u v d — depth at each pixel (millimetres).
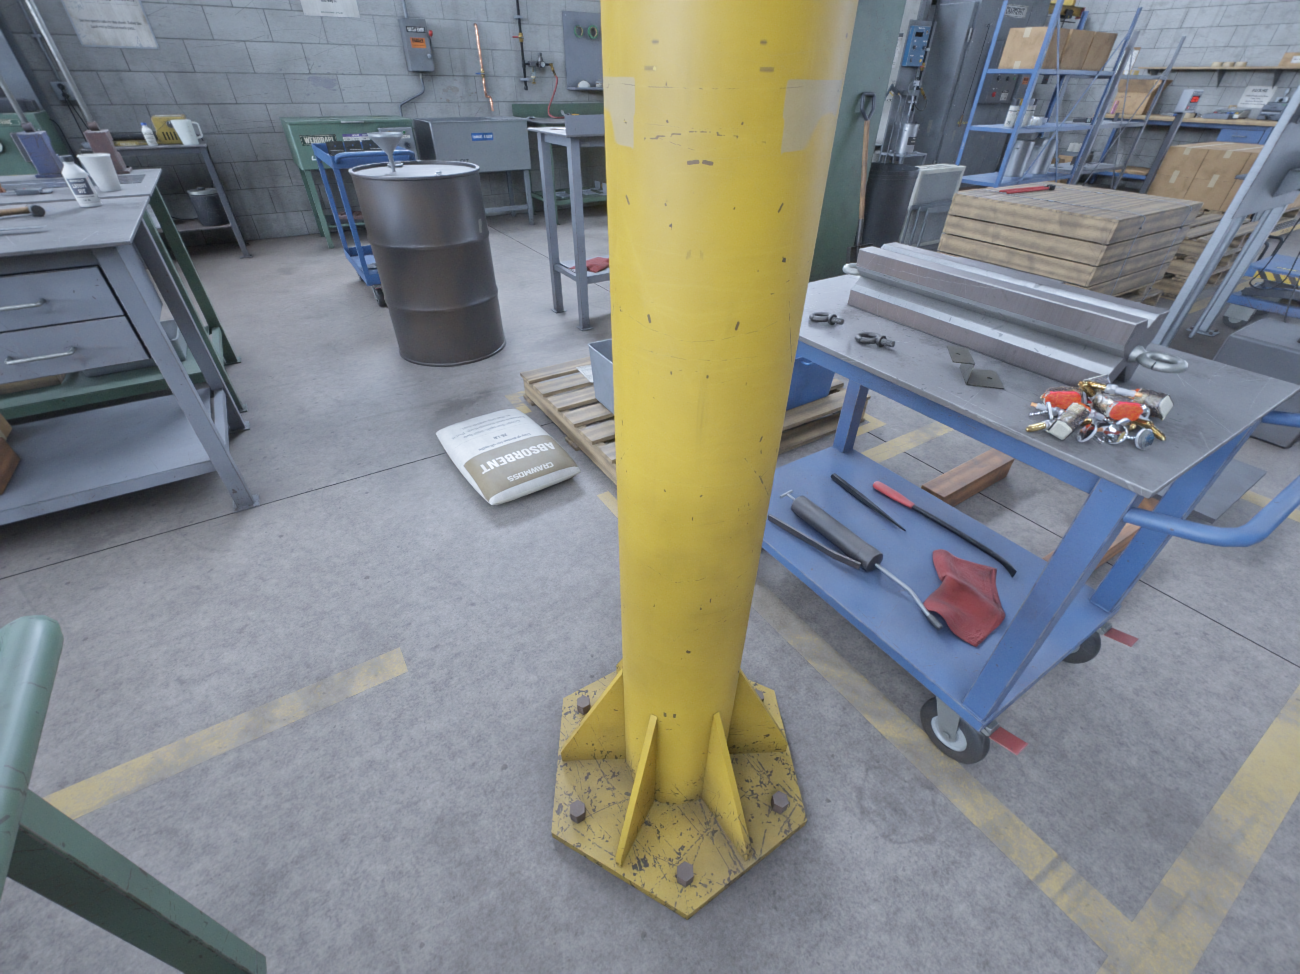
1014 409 916
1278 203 2905
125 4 3992
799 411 2300
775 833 1109
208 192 4308
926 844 1119
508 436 2152
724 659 885
